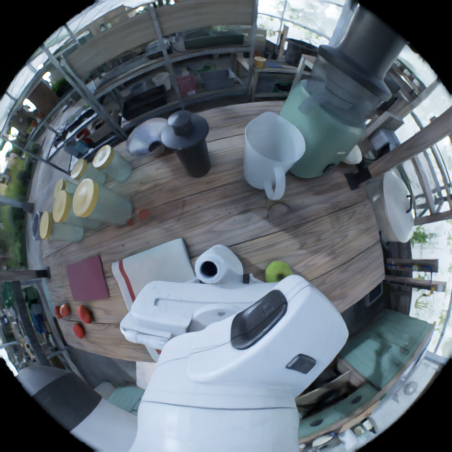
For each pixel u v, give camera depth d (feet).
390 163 0.691
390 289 3.488
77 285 1.085
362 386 1.183
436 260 1.186
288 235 1.138
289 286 0.193
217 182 1.208
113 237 1.164
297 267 1.102
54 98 1.158
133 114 3.611
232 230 1.153
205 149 0.927
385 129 0.747
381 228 1.464
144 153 1.140
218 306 0.363
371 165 0.919
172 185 1.214
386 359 1.365
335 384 1.973
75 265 1.117
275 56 3.009
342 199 1.171
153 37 1.276
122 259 1.117
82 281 1.092
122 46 1.134
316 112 0.593
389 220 1.257
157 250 1.105
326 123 0.589
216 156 1.242
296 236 1.136
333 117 0.549
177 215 1.177
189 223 1.166
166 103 3.776
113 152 0.931
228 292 0.504
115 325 1.043
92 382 2.978
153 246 1.147
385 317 2.885
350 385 1.774
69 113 5.706
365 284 1.048
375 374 1.216
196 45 2.015
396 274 3.253
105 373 3.226
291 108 0.760
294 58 2.747
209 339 0.194
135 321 0.350
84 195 0.699
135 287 1.082
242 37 1.911
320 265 1.097
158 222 1.173
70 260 1.138
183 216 1.175
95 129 3.889
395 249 3.336
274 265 0.975
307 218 1.153
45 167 4.907
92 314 1.053
